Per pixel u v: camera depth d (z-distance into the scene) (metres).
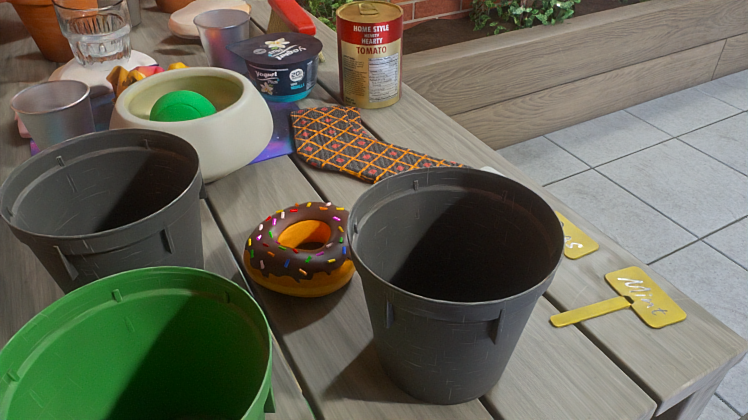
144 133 0.432
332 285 0.439
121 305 0.312
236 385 0.341
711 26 2.364
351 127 0.654
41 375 0.285
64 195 0.424
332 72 0.794
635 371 0.397
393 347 0.350
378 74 0.680
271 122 0.581
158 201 0.461
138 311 0.318
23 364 0.277
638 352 0.410
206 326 0.326
